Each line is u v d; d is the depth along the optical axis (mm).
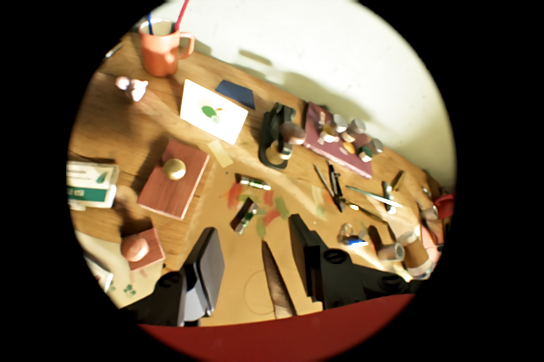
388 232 381
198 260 75
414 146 522
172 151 241
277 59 384
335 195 348
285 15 300
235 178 290
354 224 349
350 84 400
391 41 289
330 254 68
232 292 222
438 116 399
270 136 349
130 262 179
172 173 201
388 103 418
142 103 279
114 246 190
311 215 318
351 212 359
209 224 246
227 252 240
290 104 424
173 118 291
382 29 275
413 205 471
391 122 467
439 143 478
